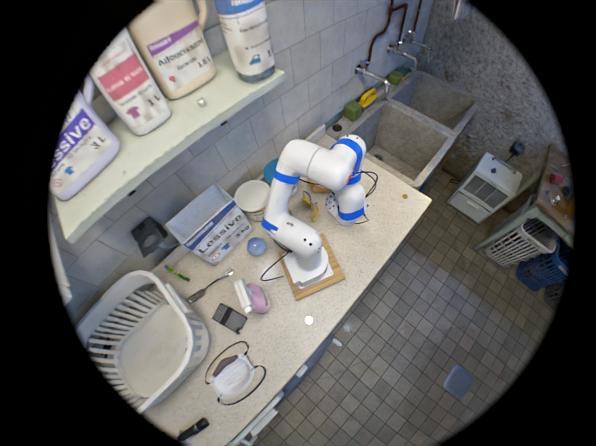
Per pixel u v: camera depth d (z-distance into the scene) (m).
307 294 0.774
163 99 0.408
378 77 1.020
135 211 0.637
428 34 1.375
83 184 0.360
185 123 0.424
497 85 1.290
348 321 1.548
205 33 0.492
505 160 1.592
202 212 0.767
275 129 0.904
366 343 1.478
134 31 0.320
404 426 1.227
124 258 0.696
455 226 1.834
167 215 0.744
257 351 0.708
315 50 0.795
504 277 1.616
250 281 0.814
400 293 1.616
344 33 0.846
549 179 1.104
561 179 1.046
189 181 0.735
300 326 0.740
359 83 1.168
